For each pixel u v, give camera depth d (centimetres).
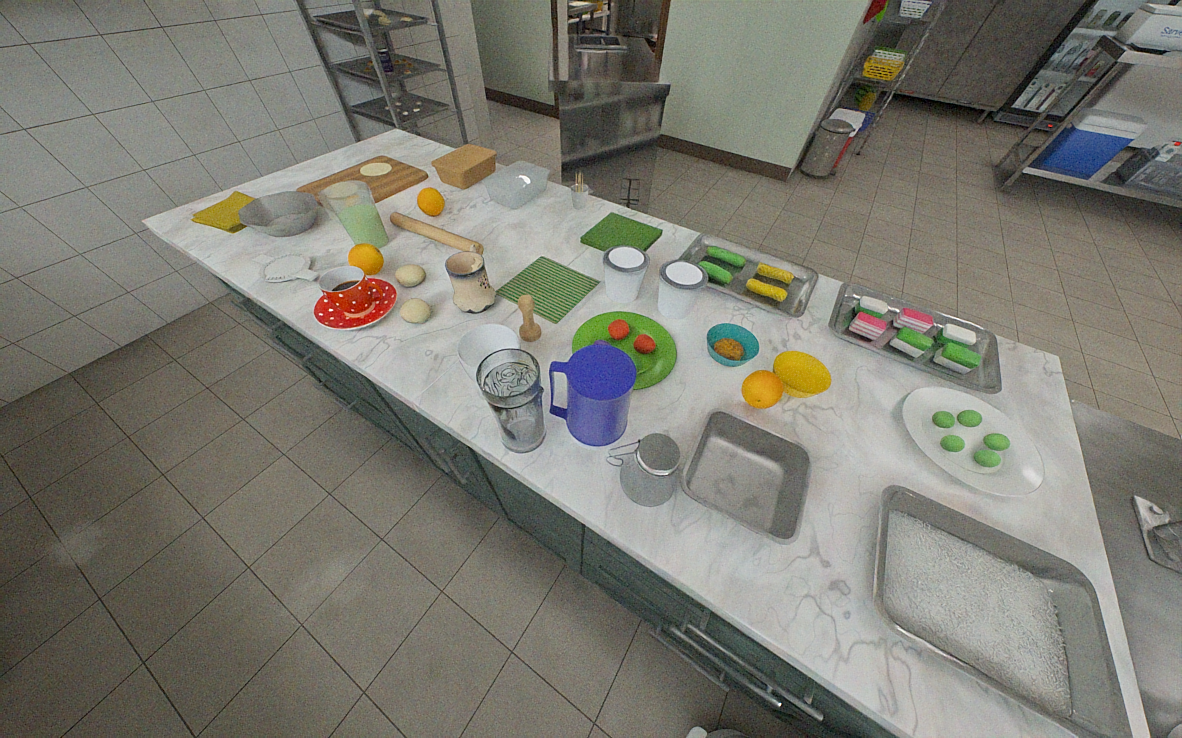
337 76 195.1
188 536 123.0
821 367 63.9
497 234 90.4
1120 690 37.2
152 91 146.8
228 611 110.7
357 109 200.5
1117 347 195.4
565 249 87.5
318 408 155.2
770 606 43.7
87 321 159.4
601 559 79.9
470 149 107.4
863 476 54.4
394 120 185.4
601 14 462.1
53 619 108.0
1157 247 260.2
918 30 386.2
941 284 224.4
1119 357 190.9
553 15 312.2
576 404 47.3
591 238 88.6
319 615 110.9
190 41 149.2
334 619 110.4
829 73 247.1
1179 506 59.5
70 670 101.2
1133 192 271.0
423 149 119.4
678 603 65.0
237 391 159.0
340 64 190.5
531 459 54.2
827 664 40.5
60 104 131.2
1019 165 296.1
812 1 229.8
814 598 44.4
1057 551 48.7
